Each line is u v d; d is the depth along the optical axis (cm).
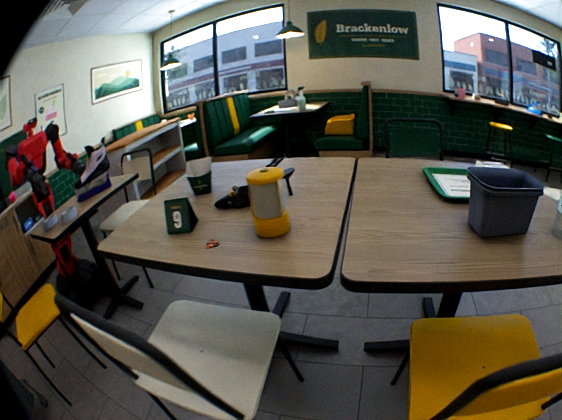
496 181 61.7
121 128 306.9
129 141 174.3
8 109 79.0
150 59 331.5
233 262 56.6
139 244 63.8
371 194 82.4
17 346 67.6
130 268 174.5
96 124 254.3
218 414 50.0
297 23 306.1
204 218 74.7
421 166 103.9
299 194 84.7
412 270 51.9
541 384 24.0
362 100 249.7
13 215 99.8
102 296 143.2
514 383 24.4
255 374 62.1
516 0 190.7
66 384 69.7
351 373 108.5
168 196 92.5
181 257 58.4
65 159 112.0
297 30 258.1
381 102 354.5
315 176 97.4
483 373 56.5
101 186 113.7
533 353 56.0
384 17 286.8
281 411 91.6
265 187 59.1
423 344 68.3
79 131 222.4
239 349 69.7
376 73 334.5
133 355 31.9
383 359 113.7
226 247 61.5
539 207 72.0
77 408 60.4
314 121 381.2
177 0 213.0
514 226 57.6
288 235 64.9
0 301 39.2
